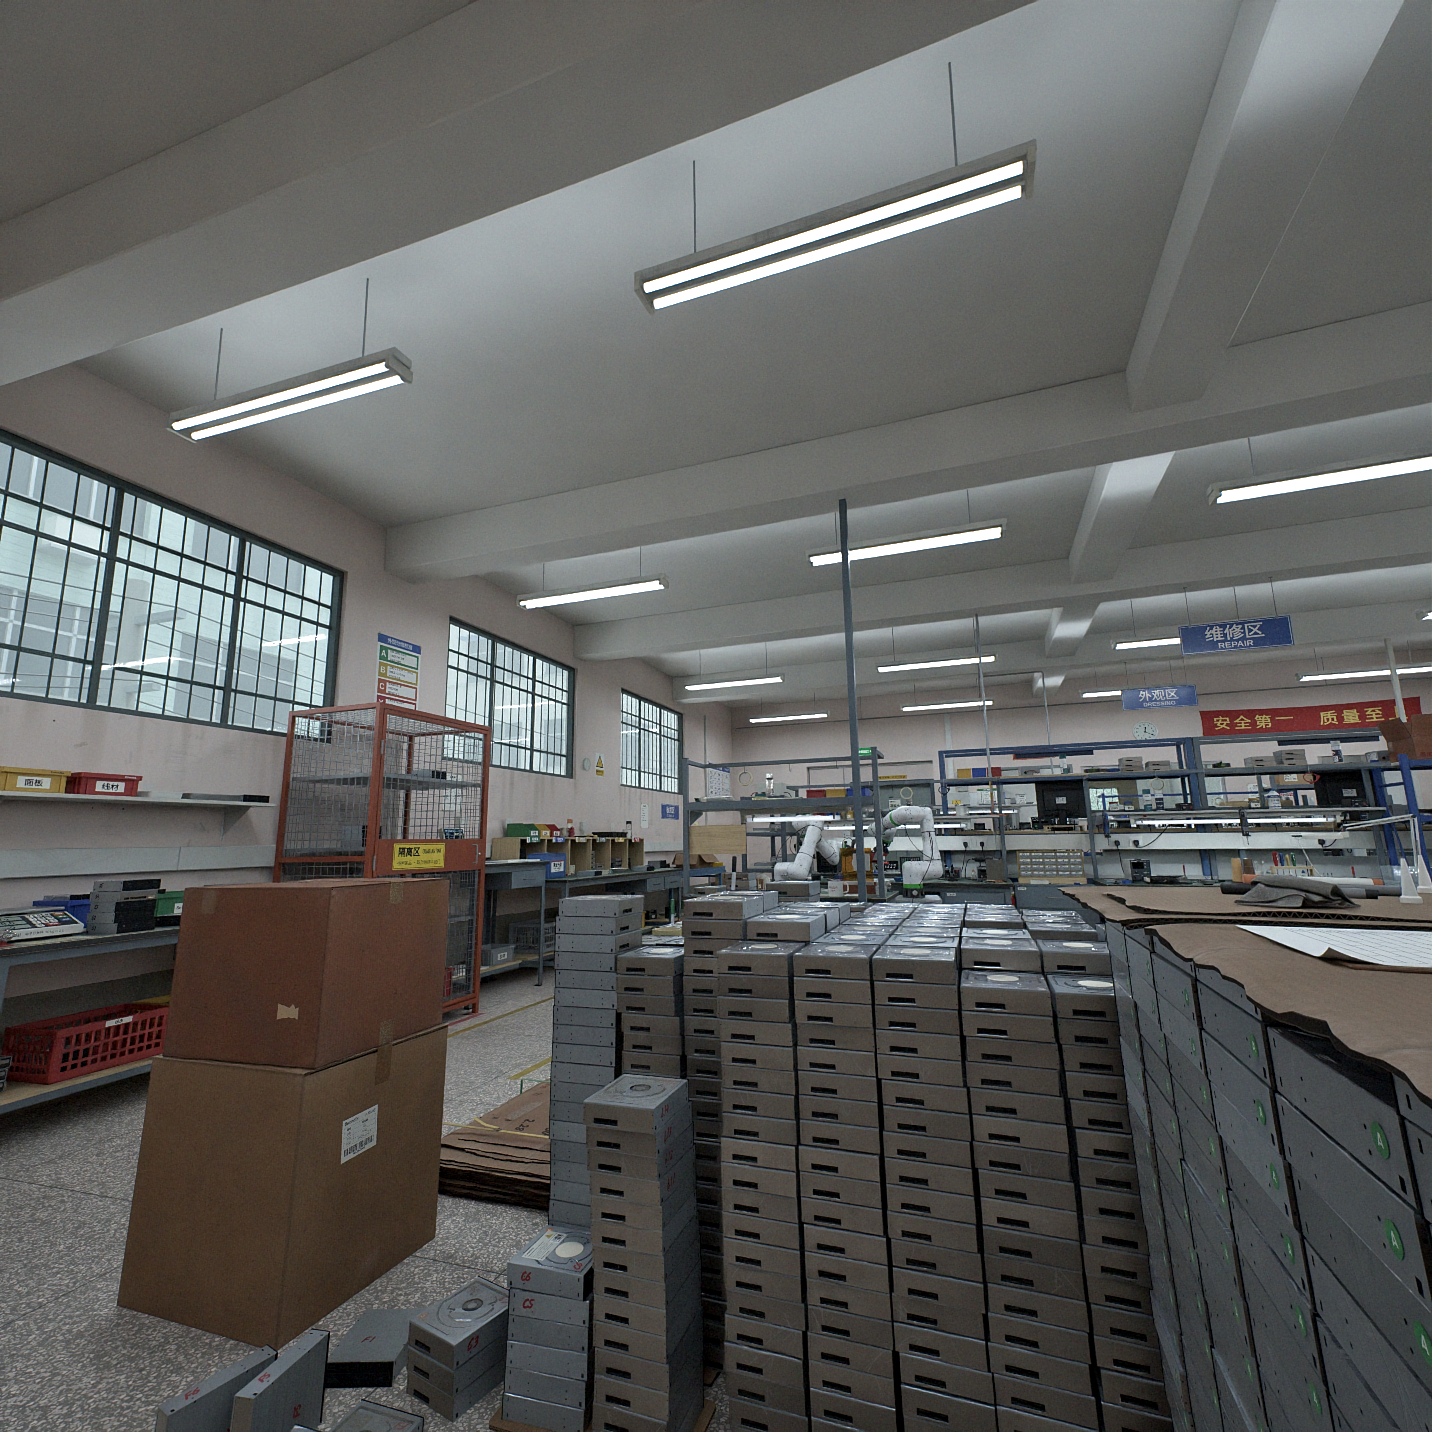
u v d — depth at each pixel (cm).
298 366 357.2
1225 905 76.6
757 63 191.3
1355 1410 43.1
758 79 195.1
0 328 285.4
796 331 336.1
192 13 211.6
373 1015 190.3
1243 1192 59.7
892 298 317.5
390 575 533.1
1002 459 386.2
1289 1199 49.2
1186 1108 74.9
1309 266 308.4
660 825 942.1
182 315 277.4
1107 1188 116.8
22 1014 318.8
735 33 184.5
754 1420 130.1
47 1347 166.7
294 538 460.3
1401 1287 36.6
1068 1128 130.9
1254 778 975.0
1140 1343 113.6
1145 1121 97.3
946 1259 123.5
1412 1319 35.9
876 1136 130.3
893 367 362.7
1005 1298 120.3
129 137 246.6
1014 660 862.0
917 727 1137.3
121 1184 244.5
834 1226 130.0
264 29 215.0
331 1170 175.5
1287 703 976.2
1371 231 292.6
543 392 377.8
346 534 498.6
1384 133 253.5
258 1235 167.7
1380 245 299.6
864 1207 128.8
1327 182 270.4
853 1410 125.4
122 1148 274.0
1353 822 539.8
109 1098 330.5
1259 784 764.5
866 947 148.3
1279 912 68.4
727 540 562.8
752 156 252.4
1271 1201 53.2
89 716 349.2
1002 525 441.8
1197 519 543.7
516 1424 138.1
